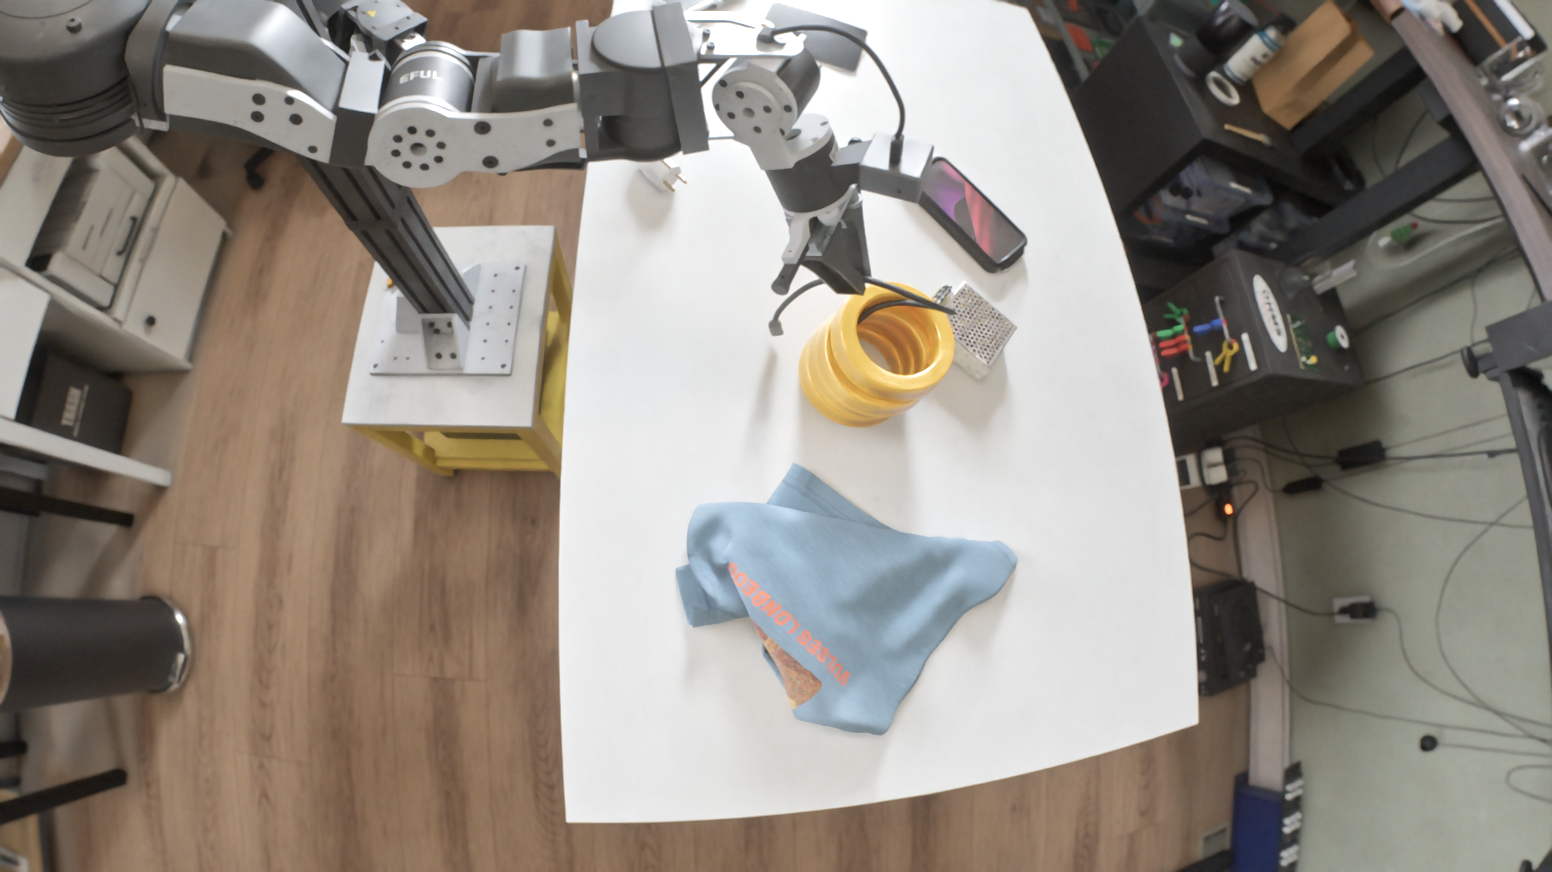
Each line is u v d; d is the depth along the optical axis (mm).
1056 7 1360
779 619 517
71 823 819
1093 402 683
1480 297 766
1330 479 1171
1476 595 766
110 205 856
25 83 133
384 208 533
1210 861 1208
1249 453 1503
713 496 585
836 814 1176
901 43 813
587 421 586
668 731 519
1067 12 1358
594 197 655
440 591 1184
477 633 1174
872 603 561
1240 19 749
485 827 1061
